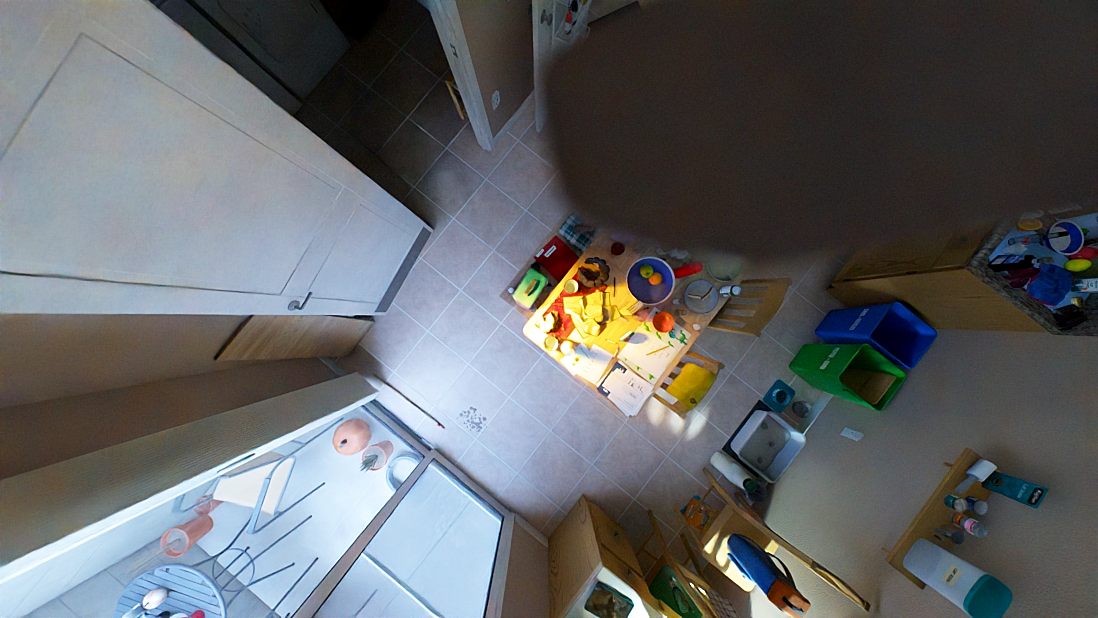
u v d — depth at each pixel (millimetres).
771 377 2450
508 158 2538
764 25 120
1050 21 115
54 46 612
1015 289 1566
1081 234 1504
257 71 2150
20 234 684
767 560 1783
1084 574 1119
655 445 2426
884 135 104
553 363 2458
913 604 1392
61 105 651
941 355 1946
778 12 121
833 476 1997
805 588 1742
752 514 2186
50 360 1029
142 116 762
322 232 1458
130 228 844
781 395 2433
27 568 766
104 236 806
